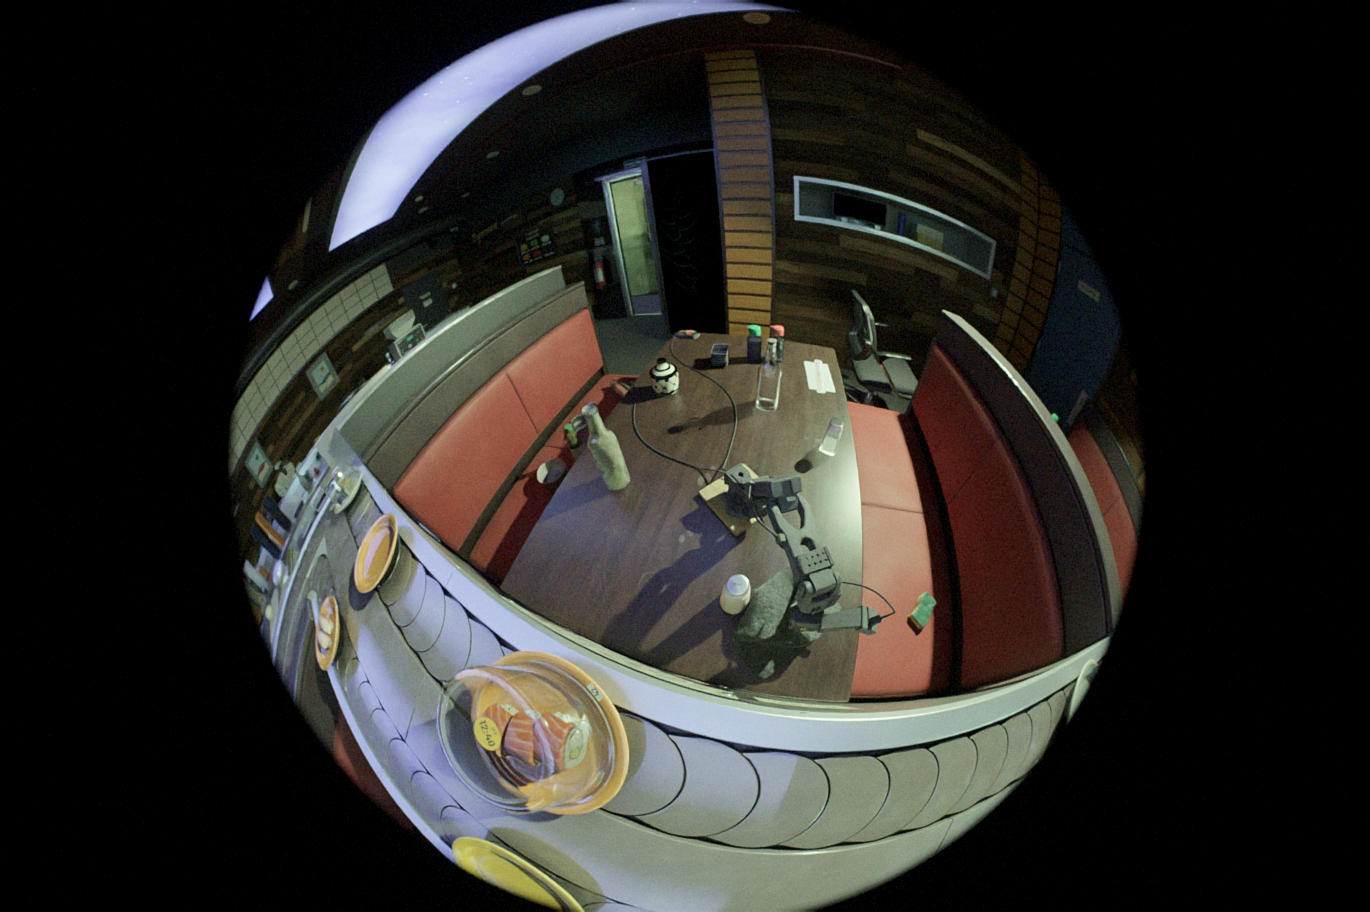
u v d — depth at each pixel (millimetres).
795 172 1235
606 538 626
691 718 157
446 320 2271
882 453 1064
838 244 1572
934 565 696
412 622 199
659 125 1592
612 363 2796
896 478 968
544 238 3009
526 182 2258
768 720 149
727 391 962
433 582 241
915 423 1170
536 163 2012
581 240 3002
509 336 962
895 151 728
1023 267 685
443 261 3100
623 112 1364
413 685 141
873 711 271
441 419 743
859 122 663
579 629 483
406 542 277
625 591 538
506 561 892
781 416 850
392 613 201
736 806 99
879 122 577
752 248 1793
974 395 617
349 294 1481
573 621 495
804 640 388
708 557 575
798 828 71
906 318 1755
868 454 1070
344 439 453
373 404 507
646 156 1955
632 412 933
